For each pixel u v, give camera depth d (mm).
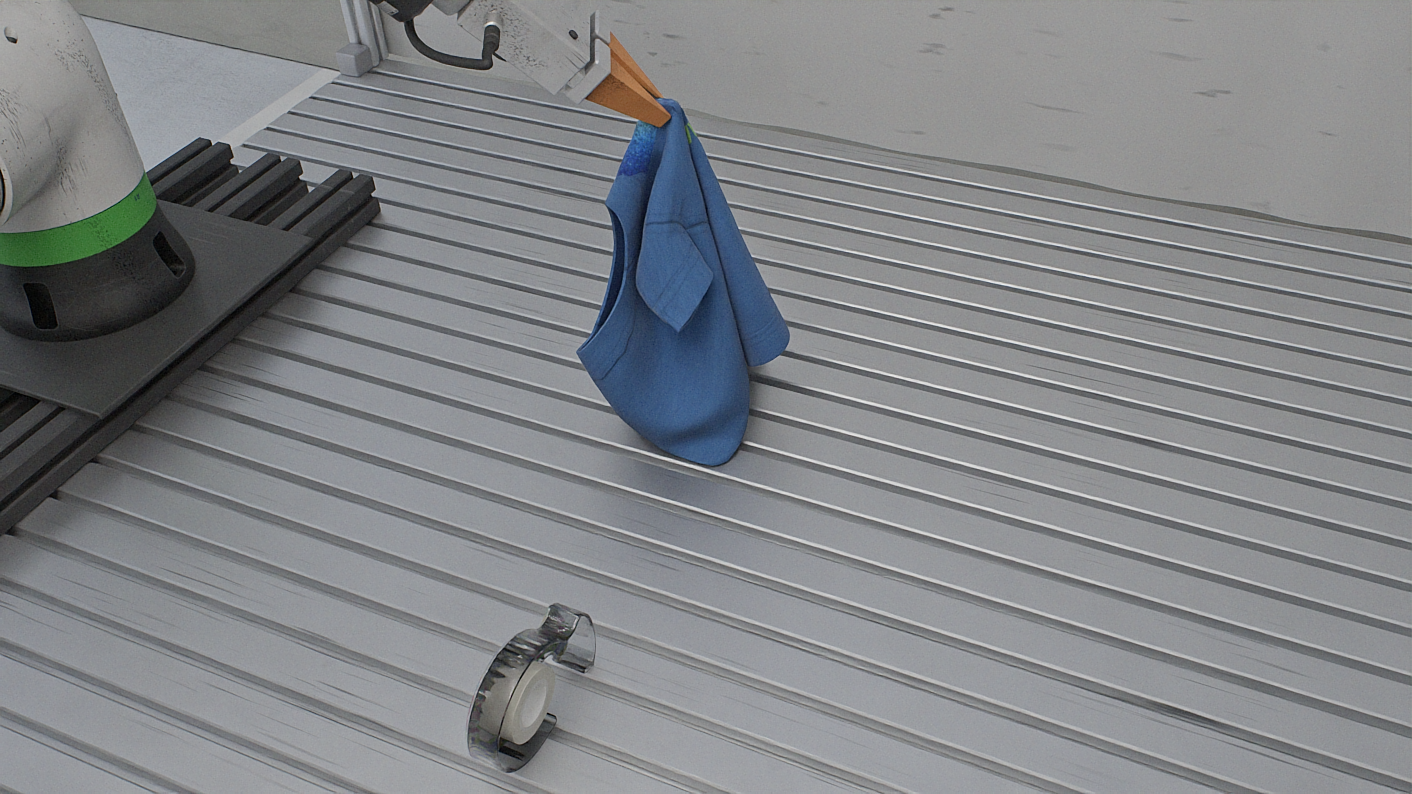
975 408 916
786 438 896
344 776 690
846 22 1157
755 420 912
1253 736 701
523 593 789
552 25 675
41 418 877
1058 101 1123
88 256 908
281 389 962
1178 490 856
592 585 793
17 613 789
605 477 870
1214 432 889
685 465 879
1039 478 857
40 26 832
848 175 1183
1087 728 701
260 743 709
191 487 877
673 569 801
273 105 1334
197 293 979
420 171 1211
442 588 794
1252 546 812
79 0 3756
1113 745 697
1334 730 697
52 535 841
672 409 857
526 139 1259
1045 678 728
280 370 974
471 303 1041
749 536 822
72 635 774
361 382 960
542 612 788
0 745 714
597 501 851
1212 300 1012
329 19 3351
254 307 1020
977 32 1110
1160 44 1048
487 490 865
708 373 850
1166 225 1099
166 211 1077
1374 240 1071
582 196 1173
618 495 869
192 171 1145
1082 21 1068
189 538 842
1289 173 1076
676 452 879
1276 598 781
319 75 1389
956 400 924
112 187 900
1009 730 701
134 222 928
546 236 1117
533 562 809
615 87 719
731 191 1166
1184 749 689
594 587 791
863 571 796
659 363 858
